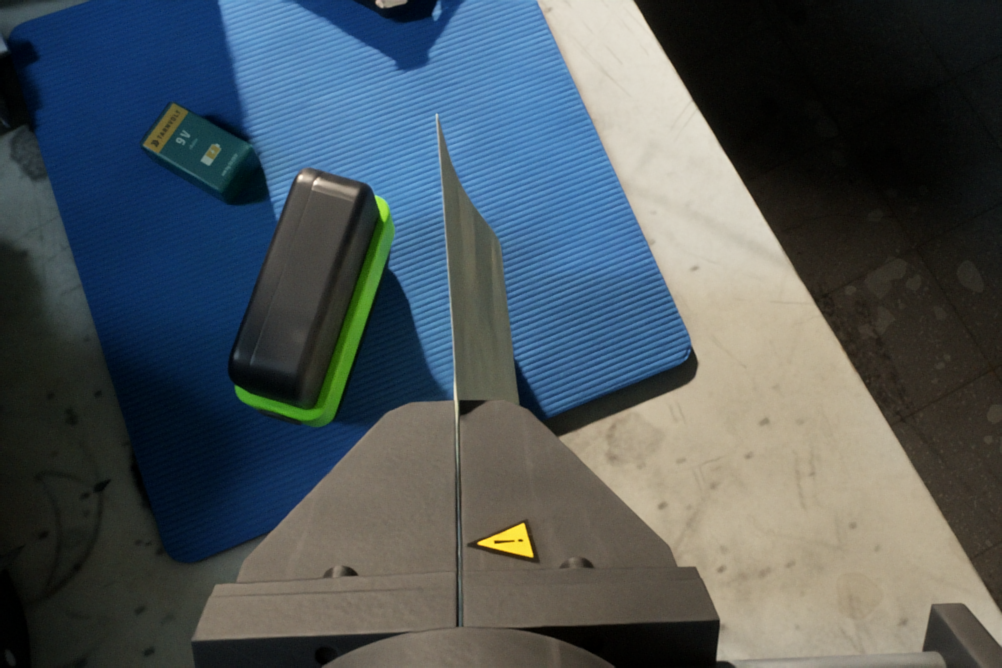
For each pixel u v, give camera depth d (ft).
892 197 4.216
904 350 4.048
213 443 1.248
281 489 1.236
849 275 4.121
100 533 1.229
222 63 1.379
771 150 4.250
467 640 0.320
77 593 1.210
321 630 0.372
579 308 1.309
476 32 1.405
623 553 0.462
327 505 0.506
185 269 1.303
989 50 4.410
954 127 4.309
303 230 1.028
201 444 1.247
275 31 1.394
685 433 1.287
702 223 1.361
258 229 1.320
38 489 1.239
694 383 1.304
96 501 1.238
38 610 1.204
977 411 3.996
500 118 1.374
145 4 1.397
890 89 4.344
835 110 4.308
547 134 1.370
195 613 1.209
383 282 1.308
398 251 1.320
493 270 1.015
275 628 0.373
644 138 1.390
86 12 1.391
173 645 1.199
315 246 1.024
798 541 1.258
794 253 4.136
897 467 1.286
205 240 1.314
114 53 1.377
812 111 4.303
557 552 0.462
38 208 1.331
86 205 1.320
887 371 4.023
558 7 1.436
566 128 1.374
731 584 1.242
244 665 0.372
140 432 1.248
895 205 4.207
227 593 0.398
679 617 0.380
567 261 1.325
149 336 1.279
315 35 1.395
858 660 0.409
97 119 1.351
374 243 1.133
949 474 3.927
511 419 0.609
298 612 0.383
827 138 4.273
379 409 1.266
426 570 0.447
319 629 0.373
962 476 3.927
